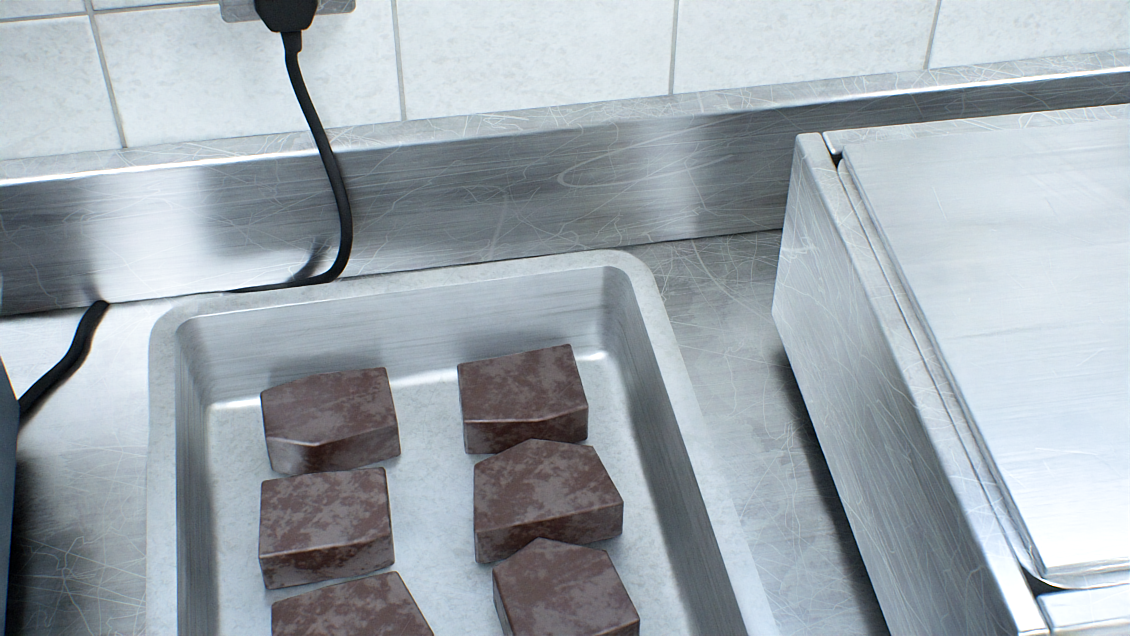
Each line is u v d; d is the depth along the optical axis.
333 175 0.827
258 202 0.847
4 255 0.842
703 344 0.861
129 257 0.859
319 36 0.806
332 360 0.818
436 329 0.819
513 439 0.785
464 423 0.776
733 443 0.807
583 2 0.820
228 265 0.876
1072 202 0.718
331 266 0.868
